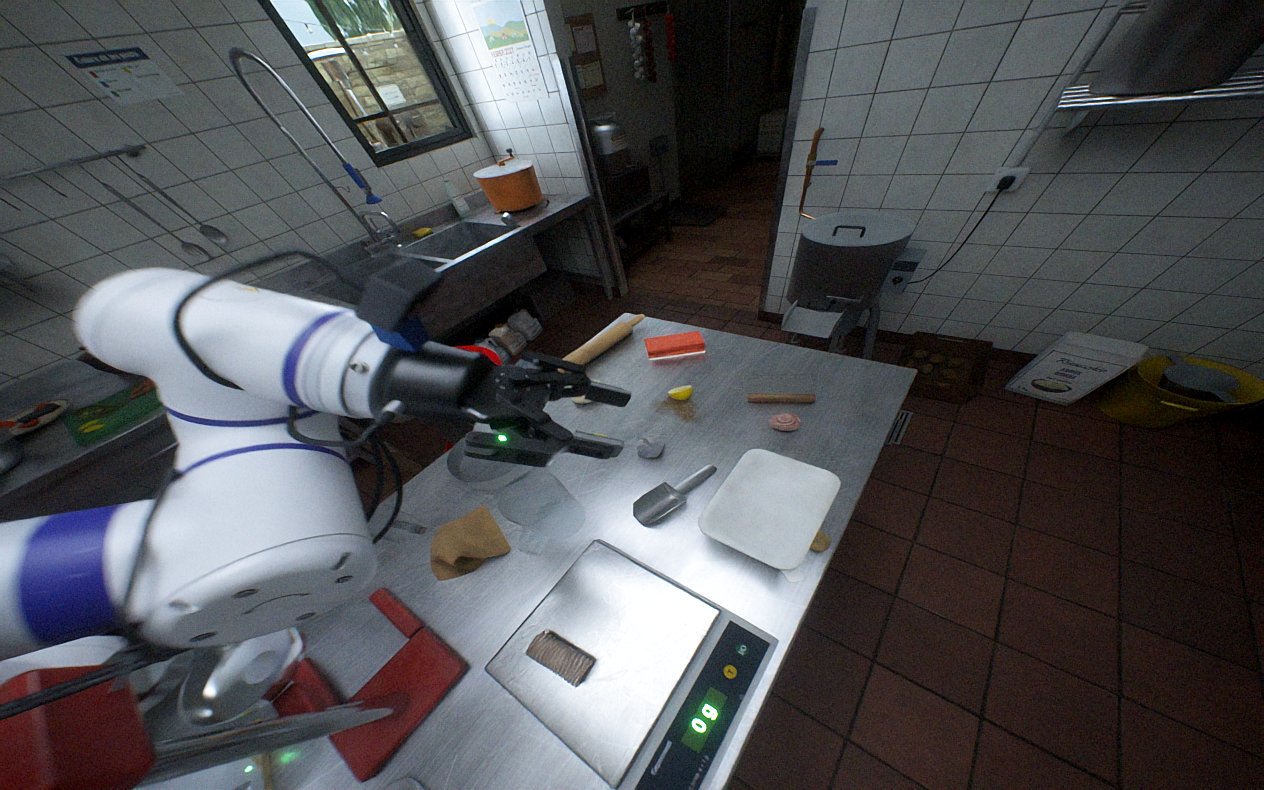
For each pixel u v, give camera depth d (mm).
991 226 1445
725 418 850
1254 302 1267
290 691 438
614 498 747
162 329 225
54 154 1264
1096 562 1214
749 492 592
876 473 1553
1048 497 1380
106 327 222
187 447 270
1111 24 966
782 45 4058
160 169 1441
